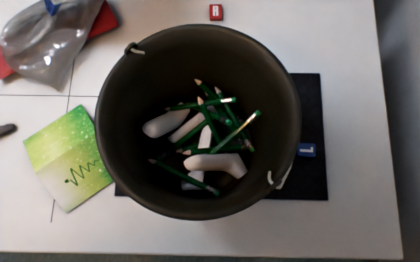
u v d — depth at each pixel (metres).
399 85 1.247
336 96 0.836
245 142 0.760
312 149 0.783
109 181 0.778
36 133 0.813
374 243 0.746
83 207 0.769
